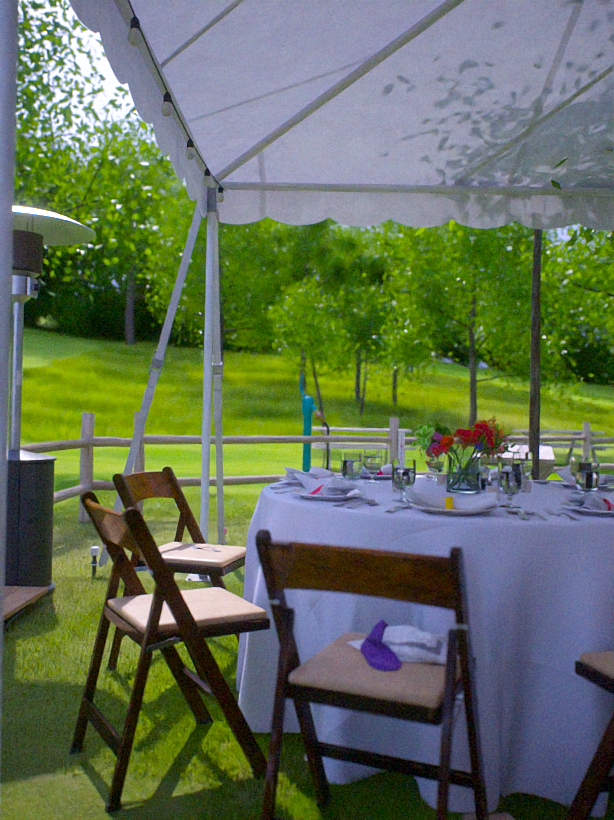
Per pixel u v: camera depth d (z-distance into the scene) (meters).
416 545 2.125
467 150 4.414
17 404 4.236
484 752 2.005
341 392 31.701
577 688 2.039
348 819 1.962
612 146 4.347
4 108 1.663
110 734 2.074
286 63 3.535
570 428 25.103
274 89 3.770
